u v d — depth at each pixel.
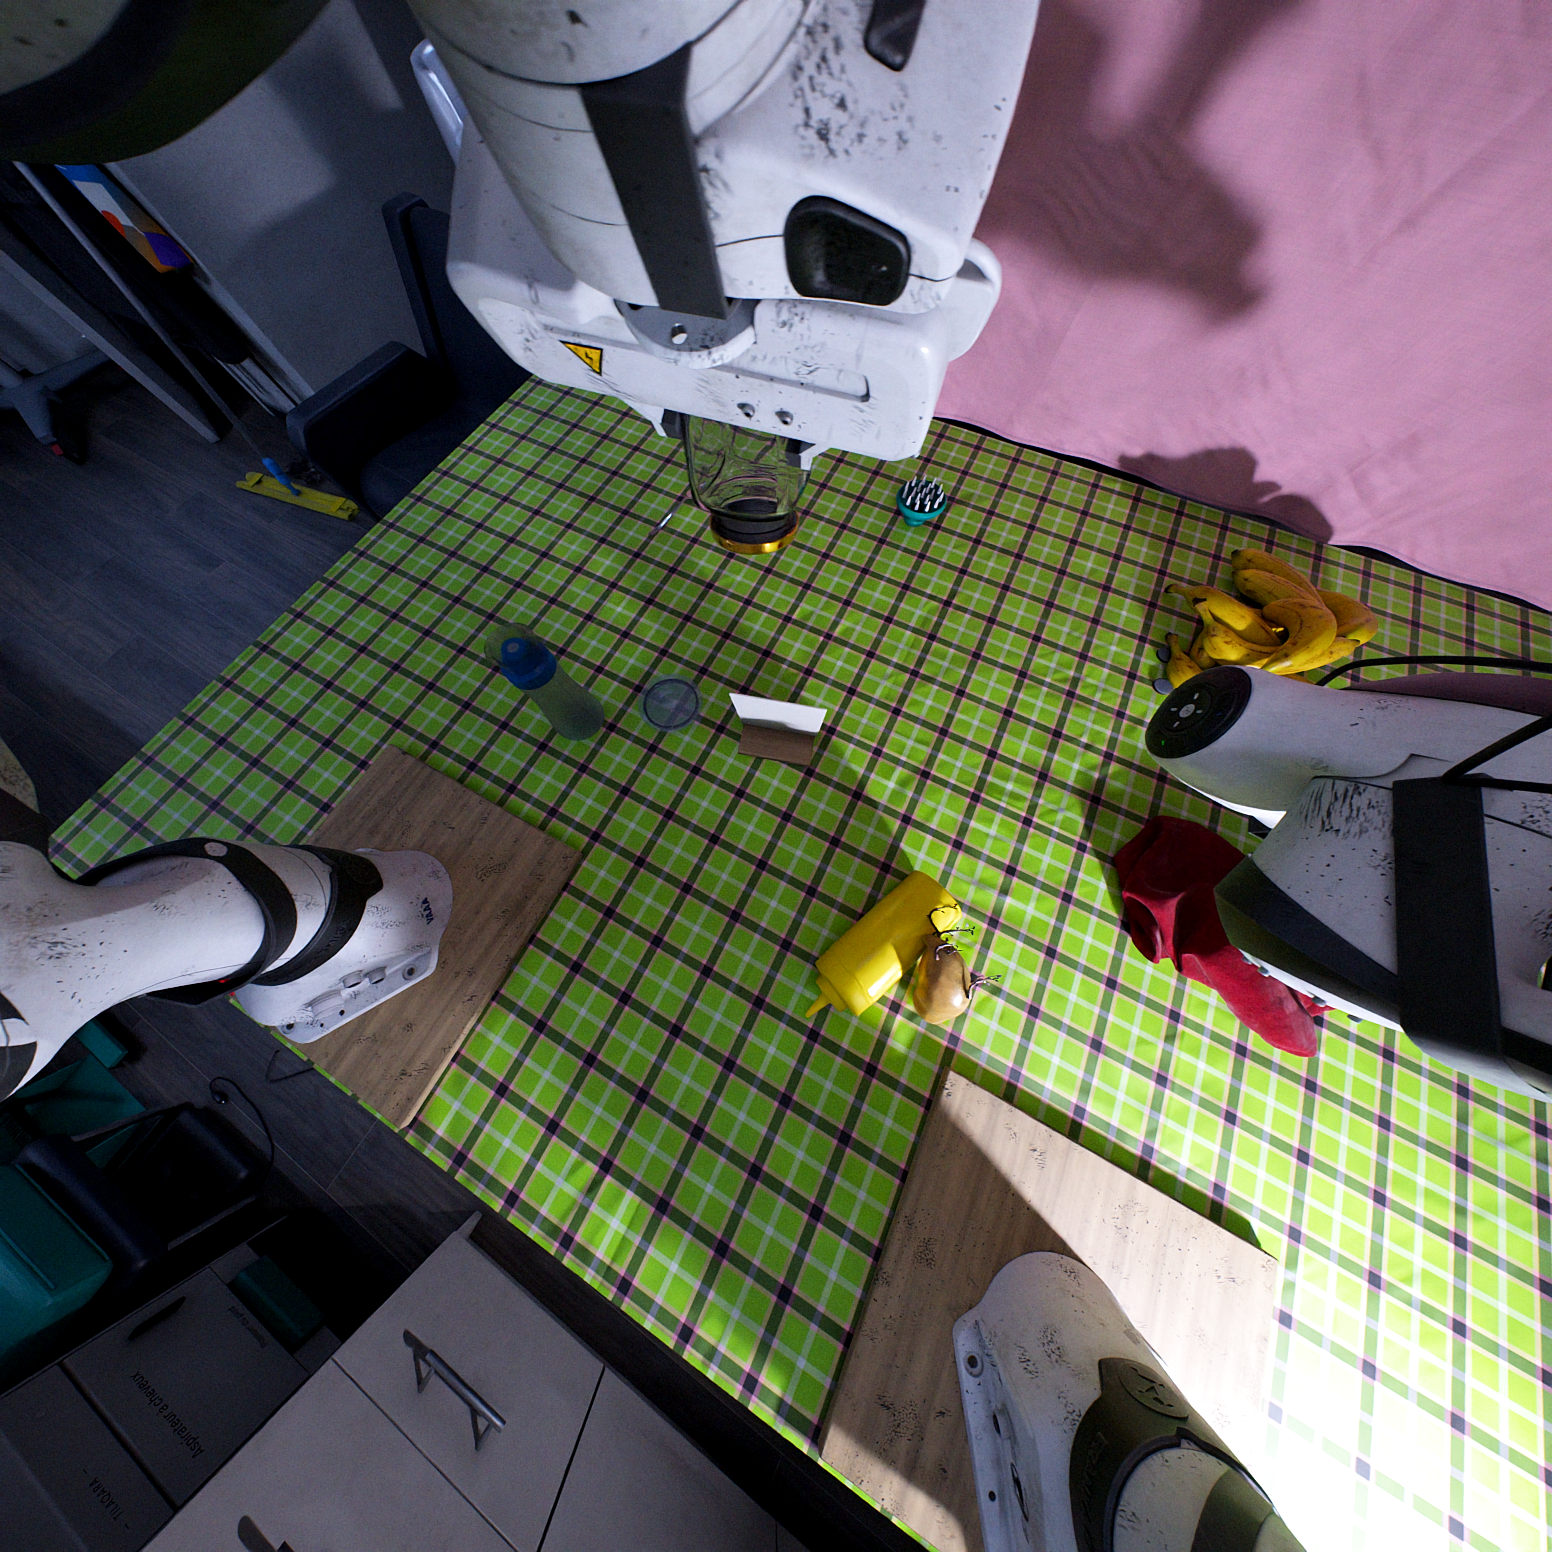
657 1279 0.422
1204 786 0.302
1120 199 0.527
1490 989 0.174
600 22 0.072
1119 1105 0.460
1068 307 0.620
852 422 0.190
